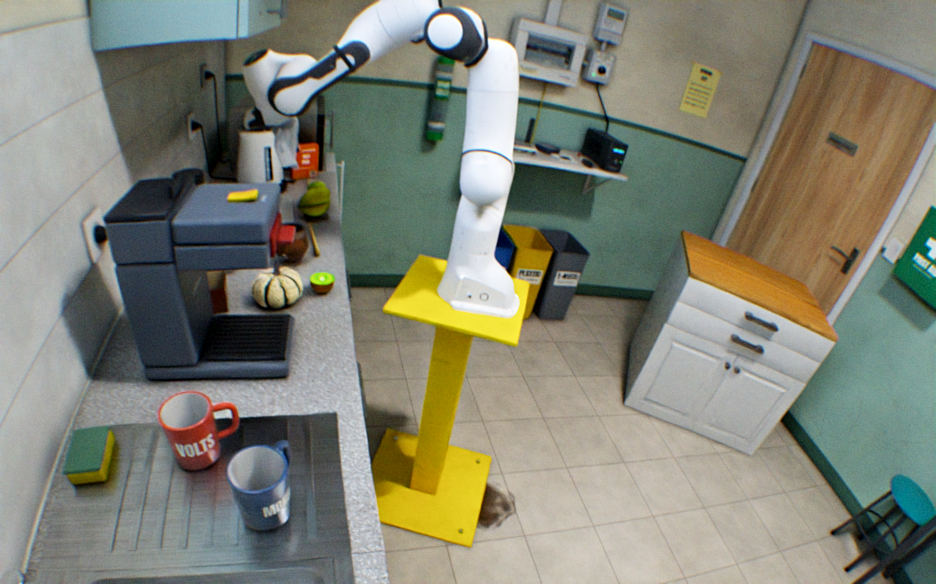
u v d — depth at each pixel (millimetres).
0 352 483
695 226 2954
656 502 2020
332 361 904
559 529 1840
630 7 1858
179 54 1089
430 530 1728
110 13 556
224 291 924
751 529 2001
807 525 2079
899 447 1899
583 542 1816
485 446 2076
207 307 837
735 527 1994
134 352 832
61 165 589
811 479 2326
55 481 612
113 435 691
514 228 2695
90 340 767
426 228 2613
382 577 624
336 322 992
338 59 845
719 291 1894
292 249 1077
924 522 1581
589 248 2938
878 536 2012
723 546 1908
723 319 1967
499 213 1116
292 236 722
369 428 2033
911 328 1783
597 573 1728
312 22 1690
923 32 1251
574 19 1885
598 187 2627
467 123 950
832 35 1763
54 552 538
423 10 786
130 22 584
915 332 1765
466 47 793
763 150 2462
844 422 2215
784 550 1945
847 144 1916
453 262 1184
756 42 2028
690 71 2150
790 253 2443
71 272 676
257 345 835
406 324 2601
